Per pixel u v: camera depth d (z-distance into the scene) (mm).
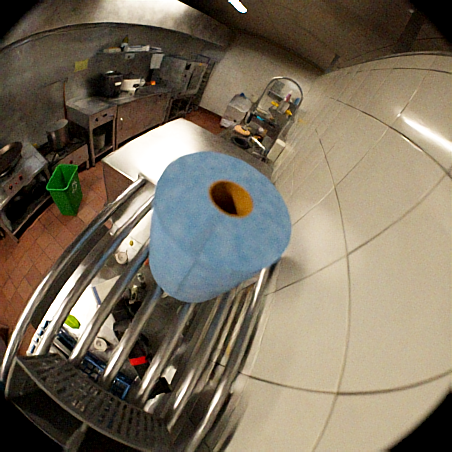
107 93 1766
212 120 4372
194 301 296
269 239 200
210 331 288
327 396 100
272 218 222
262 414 142
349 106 453
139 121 2485
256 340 312
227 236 179
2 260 798
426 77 88
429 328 53
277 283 391
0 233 835
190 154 236
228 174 241
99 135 2091
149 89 2311
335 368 124
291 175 787
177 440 175
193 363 242
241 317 448
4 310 552
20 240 1074
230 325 473
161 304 821
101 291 709
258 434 107
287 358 205
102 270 782
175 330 265
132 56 1653
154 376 198
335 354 140
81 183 1874
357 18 363
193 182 206
